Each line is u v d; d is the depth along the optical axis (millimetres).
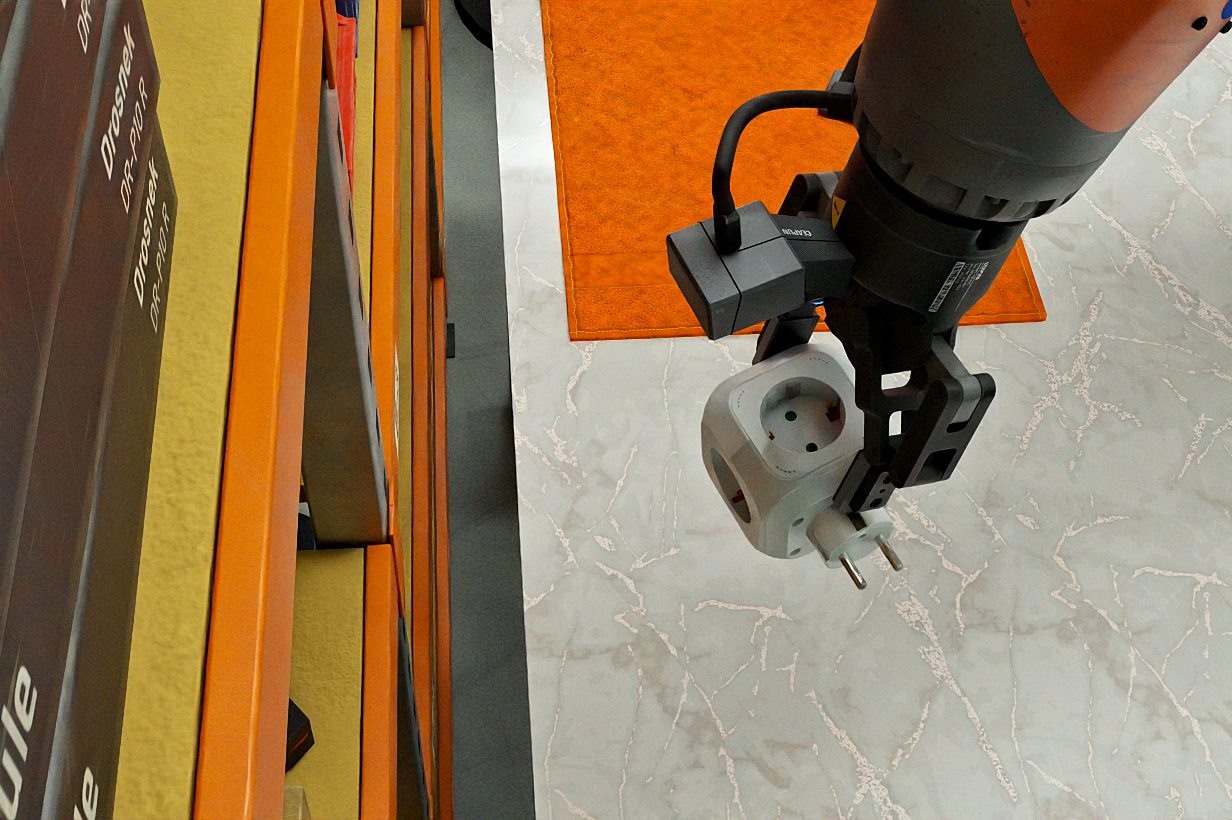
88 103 389
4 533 305
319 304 765
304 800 738
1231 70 1402
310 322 774
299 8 575
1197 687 1028
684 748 991
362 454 855
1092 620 1056
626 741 993
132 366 434
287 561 470
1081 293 1235
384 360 1000
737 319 646
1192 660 1040
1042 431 1151
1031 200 612
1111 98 570
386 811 818
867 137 633
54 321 347
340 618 887
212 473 450
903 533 1094
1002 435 1148
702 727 1000
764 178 1297
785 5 1433
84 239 382
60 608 352
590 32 1402
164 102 543
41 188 344
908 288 658
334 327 778
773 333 772
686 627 1044
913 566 1078
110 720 389
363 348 802
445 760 1712
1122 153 1333
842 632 1045
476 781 1862
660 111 1342
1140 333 1211
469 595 2014
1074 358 1194
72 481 365
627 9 1423
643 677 1020
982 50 563
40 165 344
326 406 823
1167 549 1092
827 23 1419
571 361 1178
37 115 344
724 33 1407
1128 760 995
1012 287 1231
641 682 1018
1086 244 1267
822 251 657
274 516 447
